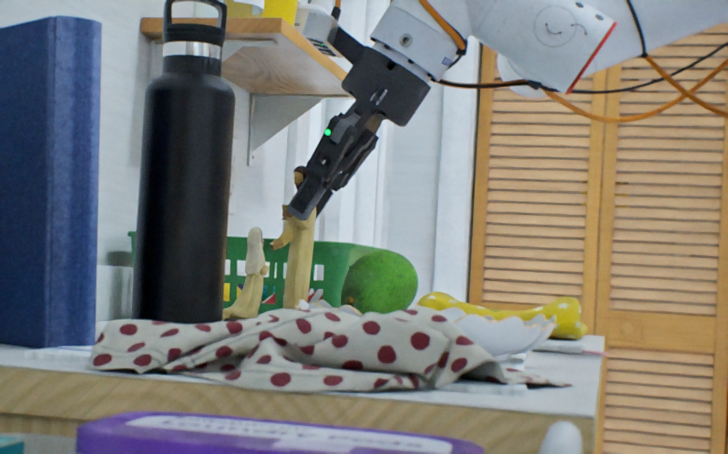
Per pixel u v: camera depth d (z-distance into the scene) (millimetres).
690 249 2957
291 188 2134
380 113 1183
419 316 798
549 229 3049
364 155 1223
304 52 1528
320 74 1689
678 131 2979
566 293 3022
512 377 801
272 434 603
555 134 3053
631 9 1232
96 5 1337
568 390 813
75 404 747
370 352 728
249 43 1466
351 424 700
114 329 773
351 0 3004
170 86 974
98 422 602
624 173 3011
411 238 3100
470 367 752
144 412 653
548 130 3058
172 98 972
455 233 3055
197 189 969
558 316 1556
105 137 1377
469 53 3069
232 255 1354
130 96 1442
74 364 785
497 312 1585
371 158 2970
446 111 3077
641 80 3332
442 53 1171
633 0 1235
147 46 1486
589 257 3007
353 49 1203
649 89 2997
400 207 3111
